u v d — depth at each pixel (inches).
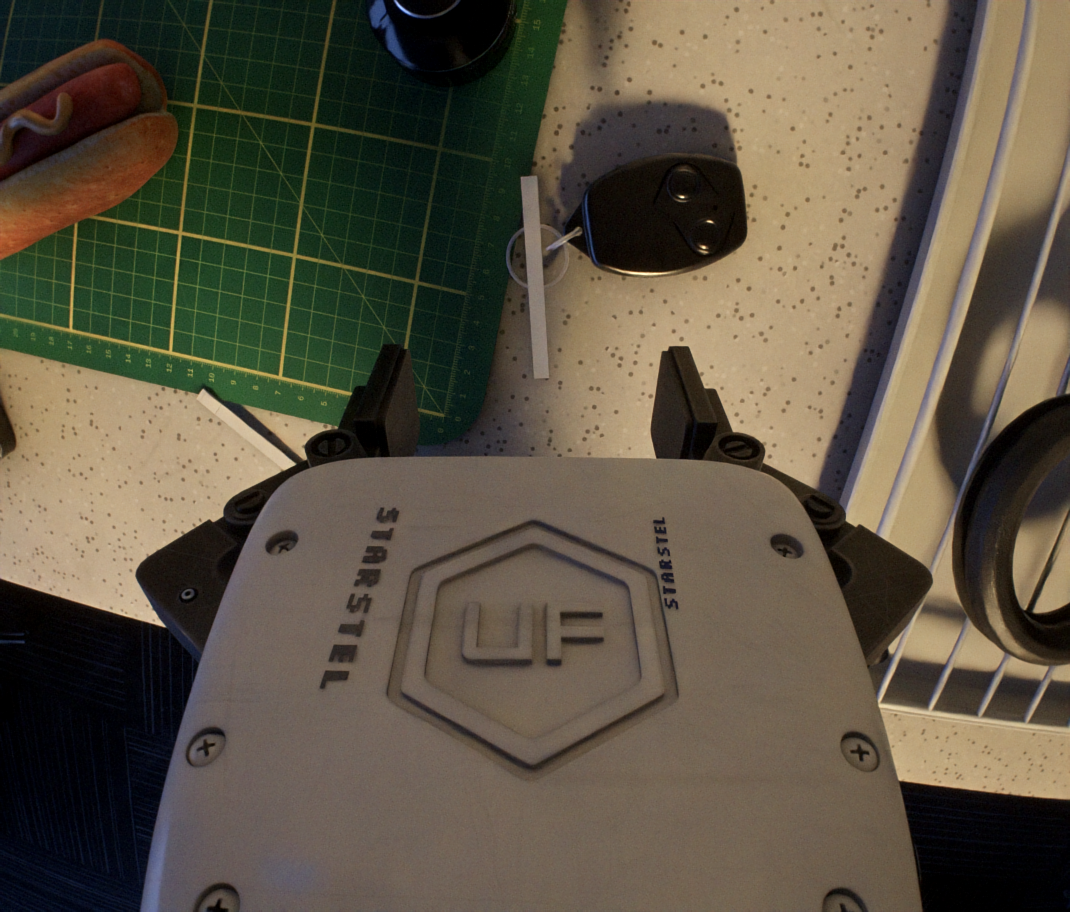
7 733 60.12
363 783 2.82
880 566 4.99
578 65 8.85
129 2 8.72
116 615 54.52
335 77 8.95
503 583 3.77
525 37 8.66
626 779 2.83
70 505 11.39
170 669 55.76
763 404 10.08
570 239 9.16
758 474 4.56
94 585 11.85
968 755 11.77
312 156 9.29
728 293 9.63
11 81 9.12
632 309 9.79
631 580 3.74
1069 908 58.83
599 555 3.95
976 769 11.86
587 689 3.23
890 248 9.28
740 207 8.80
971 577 8.89
